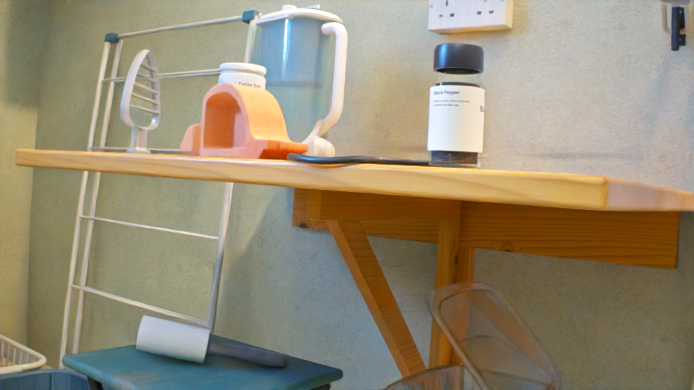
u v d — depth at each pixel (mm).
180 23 1606
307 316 1340
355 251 886
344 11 1318
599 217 996
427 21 1209
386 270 1238
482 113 542
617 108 1008
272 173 615
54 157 838
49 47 1974
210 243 1509
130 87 899
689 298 933
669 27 964
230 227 1474
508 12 1098
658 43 973
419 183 526
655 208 586
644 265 954
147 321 948
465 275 1122
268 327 1399
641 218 960
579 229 1014
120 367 914
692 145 940
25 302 1985
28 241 1989
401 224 1198
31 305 1977
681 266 942
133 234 1677
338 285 1299
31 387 1453
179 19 1609
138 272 1660
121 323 1696
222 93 837
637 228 962
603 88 1021
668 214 937
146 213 1648
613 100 1012
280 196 1393
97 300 1763
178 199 1579
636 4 994
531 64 1092
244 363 999
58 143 1910
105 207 1753
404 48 1235
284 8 1164
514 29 1111
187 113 1574
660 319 956
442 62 538
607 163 1014
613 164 1008
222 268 1484
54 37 1959
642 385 964
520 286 1088
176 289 1572
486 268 1124
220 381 898
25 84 1952
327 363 1307
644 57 985
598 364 1006
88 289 1630
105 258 1746
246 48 1409
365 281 910
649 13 982
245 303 1440
